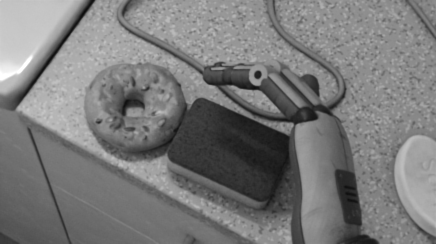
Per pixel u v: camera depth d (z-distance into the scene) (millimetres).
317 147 614
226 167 726
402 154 744
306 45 812
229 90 782
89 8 812
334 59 809
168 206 815
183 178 753
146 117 754
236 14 820
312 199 604
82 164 843
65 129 763
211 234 821
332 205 603
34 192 1068
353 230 613
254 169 727
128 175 757
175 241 916
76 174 888
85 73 786
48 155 880
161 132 744
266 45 809
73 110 771
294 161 619
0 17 788
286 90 636
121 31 805
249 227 740
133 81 756
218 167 725
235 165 727
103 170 823
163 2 820
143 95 762
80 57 791
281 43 811
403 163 742
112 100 752
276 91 638
